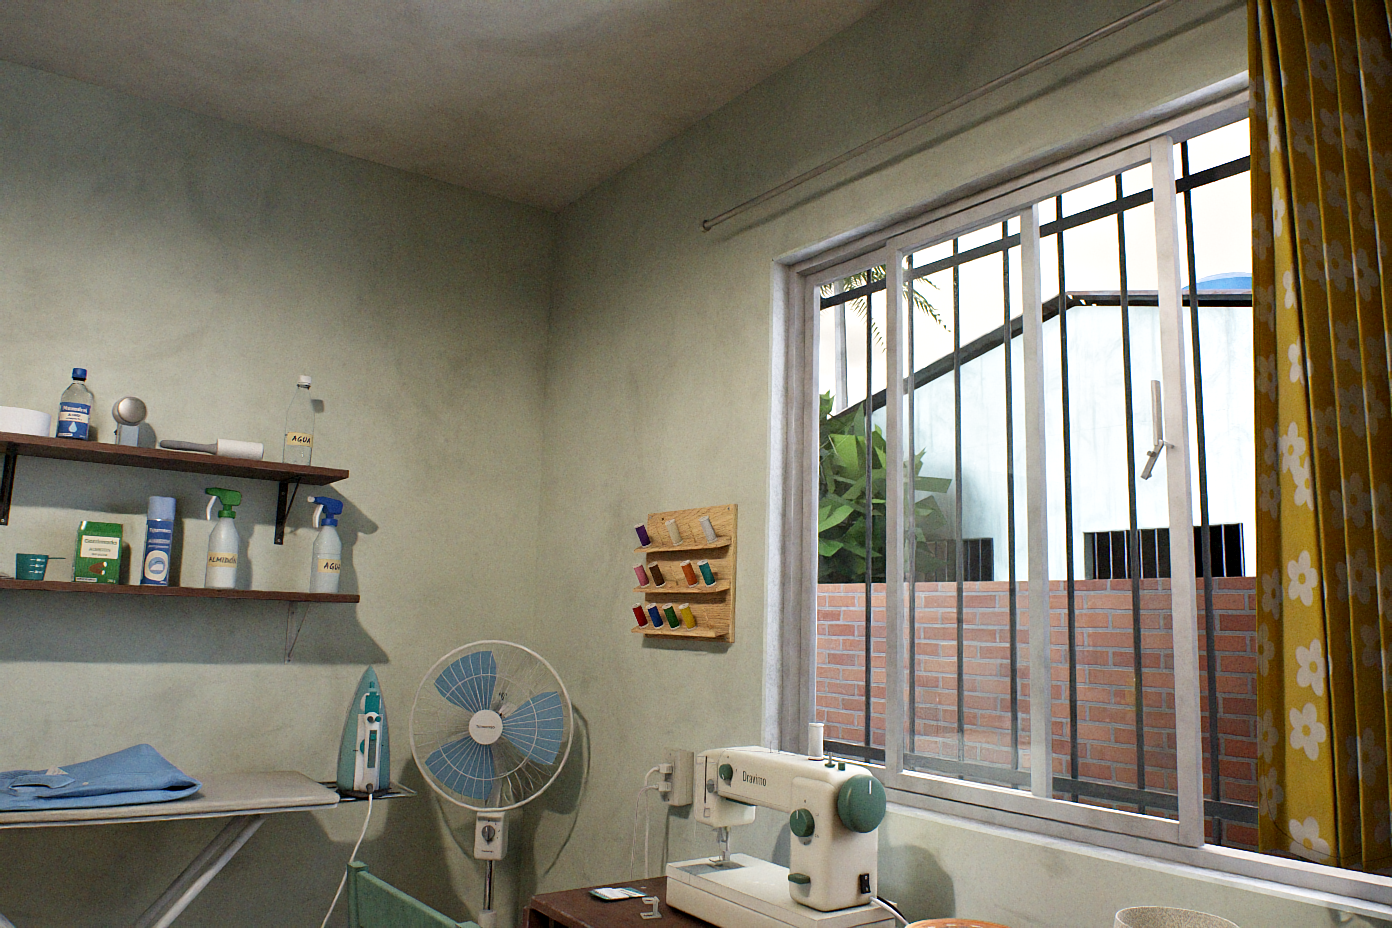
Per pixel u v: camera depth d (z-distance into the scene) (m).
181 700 2.359
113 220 2.383
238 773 2.294
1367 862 1.051
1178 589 1.432
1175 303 1.485
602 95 2.397
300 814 2.488
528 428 2.982
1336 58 1.170
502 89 2.381
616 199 2.807
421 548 2.749
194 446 2.310
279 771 2.347
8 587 2.000
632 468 2.573
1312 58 1.200
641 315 2.624
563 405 2.921
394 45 2.201
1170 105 1.487
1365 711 1.082
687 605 2.206
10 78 2.281
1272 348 1.261
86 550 2.188
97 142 2.379
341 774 2.237
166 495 2.389
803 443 2.168
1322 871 1.239
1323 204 1.168
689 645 2.286
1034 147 1.661
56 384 2.277
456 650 2.525
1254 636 4.030
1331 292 1.152
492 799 2.513
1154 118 1.527
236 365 2.516
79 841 2.203
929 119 1.765
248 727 2.440
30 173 2.288
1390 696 1.058
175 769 2.071
